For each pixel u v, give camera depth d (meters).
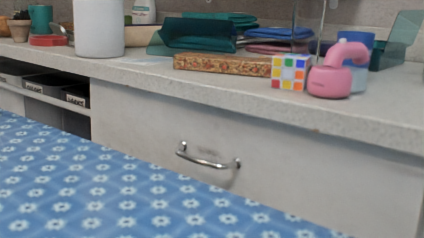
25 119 0.977
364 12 1.171
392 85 0.787
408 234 0.591
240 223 0.564
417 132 0.536
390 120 0.561
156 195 0.634
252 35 1.148
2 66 1.581
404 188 0.583
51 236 0.521
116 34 0.989
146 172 0.713
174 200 0.620
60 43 1.174
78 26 0.977
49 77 1.451
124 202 0.610
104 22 0.964
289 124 0.652
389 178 0.594
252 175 0.746
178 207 0.601
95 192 0.637
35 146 0.814
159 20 1.640
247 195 0.761
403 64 1.045
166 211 0.589
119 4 0.982
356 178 0.625
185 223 0.560
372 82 0.809
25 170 0.706
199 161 0.761
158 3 1.662
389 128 0.557
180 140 0.845
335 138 0.635
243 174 0.758
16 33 1.201
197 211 0.591
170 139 0.863
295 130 0.676
